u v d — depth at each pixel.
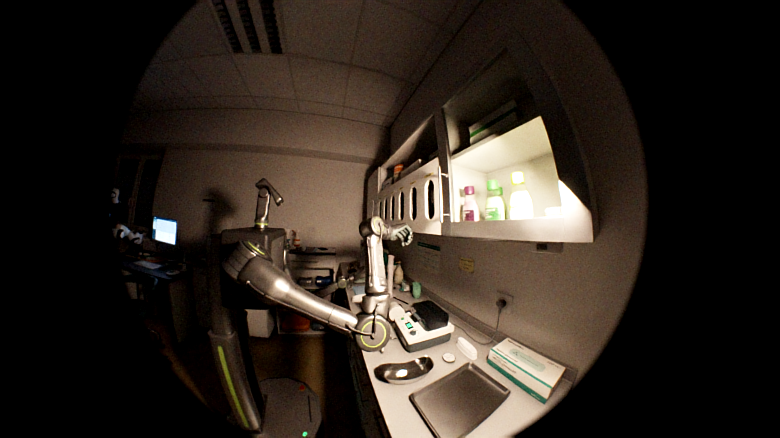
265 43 0.815
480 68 0.359
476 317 0.607
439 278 0.935
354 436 0.421
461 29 0.742
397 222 0.922
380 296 0.393
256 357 0.896
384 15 0.722
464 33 0.724
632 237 0.142
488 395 0.234
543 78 0.198
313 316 0.314
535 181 0.440
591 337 0.168
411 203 0.793
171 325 0.723
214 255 0.411
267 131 1.612
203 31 0.513
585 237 0.146
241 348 0.409
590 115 0.241
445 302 0.817
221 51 0.740
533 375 0.211
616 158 0.187
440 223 0.546
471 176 0.618
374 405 0.351
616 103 0.159
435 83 1.099
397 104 1.674
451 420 0.188
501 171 0.587
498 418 0.156
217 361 0.304
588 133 0.257
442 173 0.525
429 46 0.935
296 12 0.640
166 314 0.804
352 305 0.869
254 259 0.330
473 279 0.681
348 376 0.927
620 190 0.181
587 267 0.246
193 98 1.101
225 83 1.079
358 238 2.052
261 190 0.580
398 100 1.607
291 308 0.313
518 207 0.324
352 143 1.952
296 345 1.207
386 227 0.550
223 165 1.578
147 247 0.973
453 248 0.856
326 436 0.397
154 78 0.608
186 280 0.913
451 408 0.224
